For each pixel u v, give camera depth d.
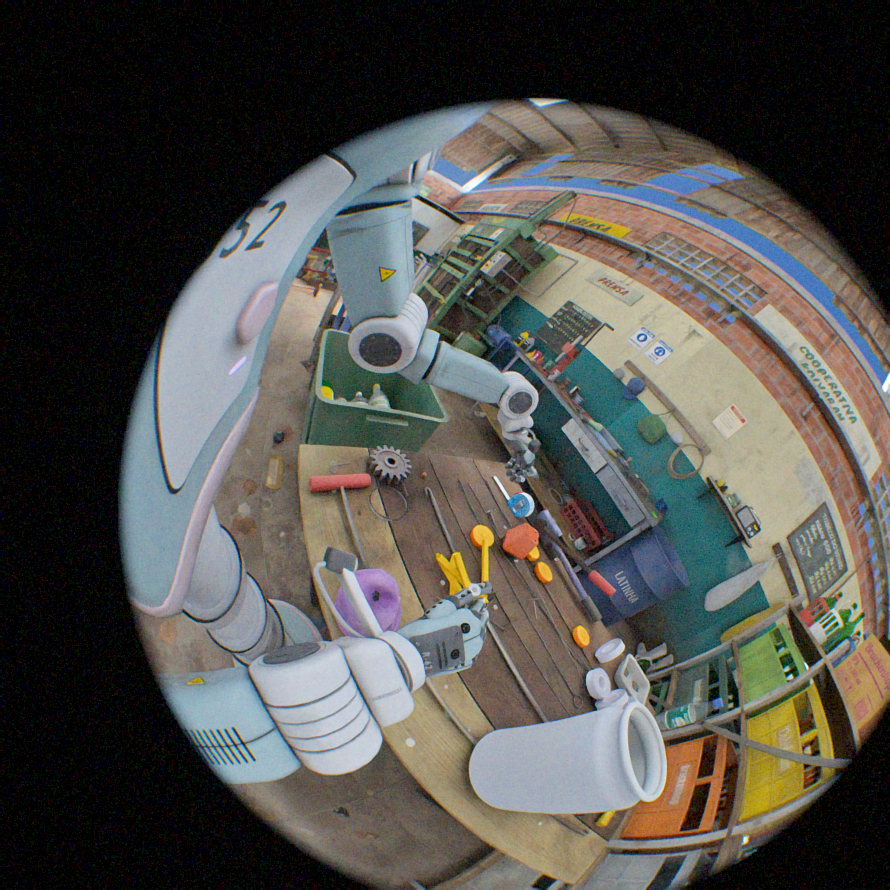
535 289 2.688
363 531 0.351
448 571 0.398
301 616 0.581
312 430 0.575
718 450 1.803
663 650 1.824
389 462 0.453
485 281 2.271
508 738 0.234
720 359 1.656
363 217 0.065
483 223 1.913
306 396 1.155
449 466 0.603
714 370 1.714
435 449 1.856
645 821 0.314
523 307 2.817
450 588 0.403
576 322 2.405
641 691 0.549
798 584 1.345
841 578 1.005
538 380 2.752
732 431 1.703
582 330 2.379
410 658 0.124
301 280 1.602
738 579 1.669
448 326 2.650
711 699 0.997
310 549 0.268
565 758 0.167
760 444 1.560
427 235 3.560
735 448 1.708
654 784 0.139
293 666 0.059
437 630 0.154
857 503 0.899
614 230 1.898
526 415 0.367
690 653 1.960
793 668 0.705
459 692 0.302
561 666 0.464
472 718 0.284
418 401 0.979
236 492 0.610
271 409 0.904
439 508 0.501
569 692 0.430
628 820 0.354
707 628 1.880
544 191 2.298
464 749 0.241
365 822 0.228
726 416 1.717
